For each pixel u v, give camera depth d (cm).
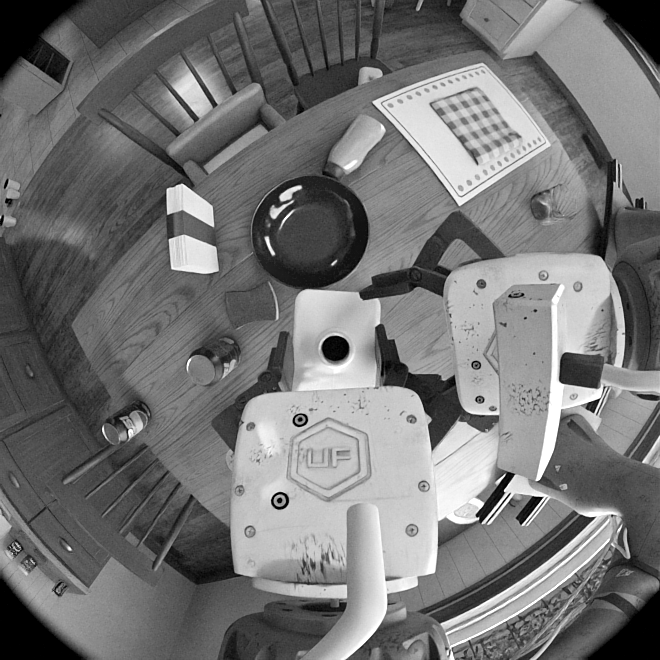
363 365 21.0
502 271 12.0
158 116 45.2
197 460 51.7
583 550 52.5
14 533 41.3
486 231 47.2
